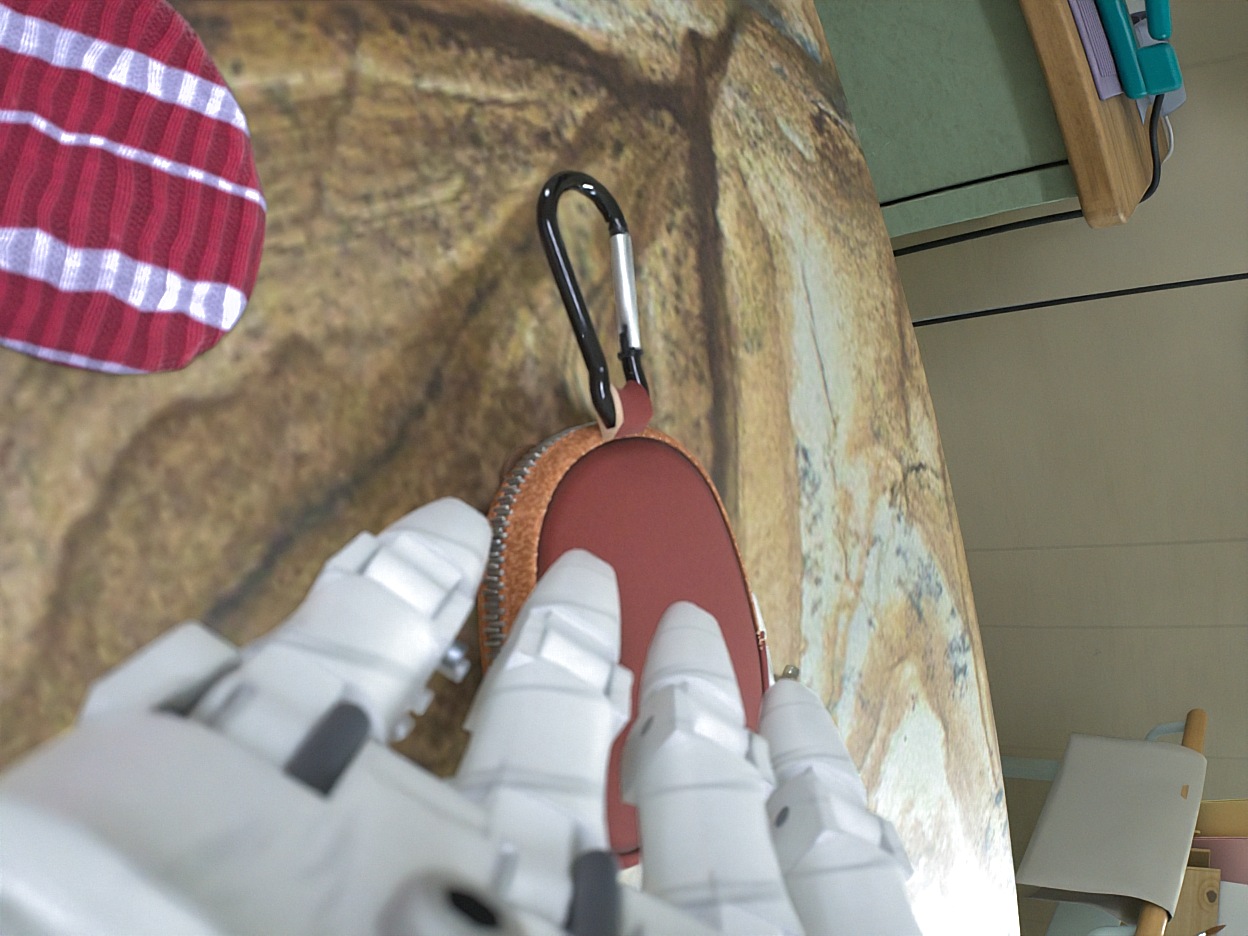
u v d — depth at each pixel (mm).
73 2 115
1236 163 667
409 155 172
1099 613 956
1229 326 736
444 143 179
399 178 170
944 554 361
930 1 391
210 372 139
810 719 121
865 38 423
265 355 147
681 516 192
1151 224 749
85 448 122
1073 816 682
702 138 251
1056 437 910
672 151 239
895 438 331
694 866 70
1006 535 999
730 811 80
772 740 118
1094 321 830
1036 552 982
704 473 206
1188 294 752
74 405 121
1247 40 612
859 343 314
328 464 155
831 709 281
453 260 180
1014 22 370
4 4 106
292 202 152
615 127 222
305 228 154
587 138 213
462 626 175
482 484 182
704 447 239
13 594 111
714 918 62
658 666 116
